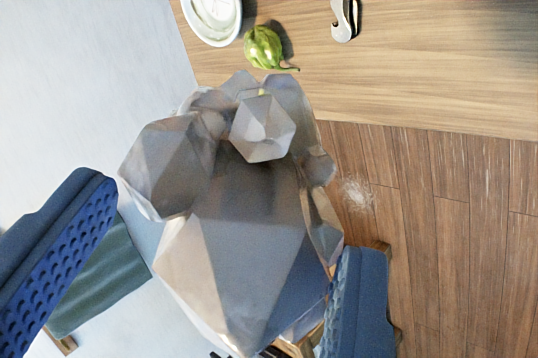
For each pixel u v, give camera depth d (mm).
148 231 1629
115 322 1568
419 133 1322
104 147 1449
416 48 296
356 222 1784
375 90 344
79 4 1290
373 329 78
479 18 249
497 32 245
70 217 88
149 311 1678
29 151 1256
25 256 77
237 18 382
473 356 1663
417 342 1912
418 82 310
